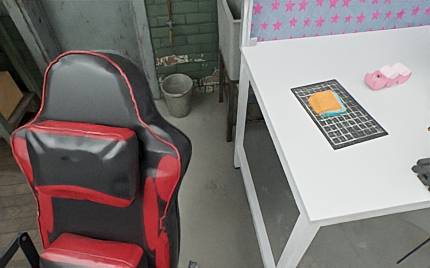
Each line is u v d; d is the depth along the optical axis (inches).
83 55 23.43
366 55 43.36
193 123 81.23
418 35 47.77
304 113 33.80
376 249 54.16
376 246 54.58
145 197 26.35
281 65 41.68
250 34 45.96
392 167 27.69
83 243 27.65
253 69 41.02
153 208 26.61
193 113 84.40
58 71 23.96
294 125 32.33
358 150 29.39
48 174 23.89
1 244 56.37
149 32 73.40
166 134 25.64
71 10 74.26
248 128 79.27
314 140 30.56
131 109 24.16
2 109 67.89
